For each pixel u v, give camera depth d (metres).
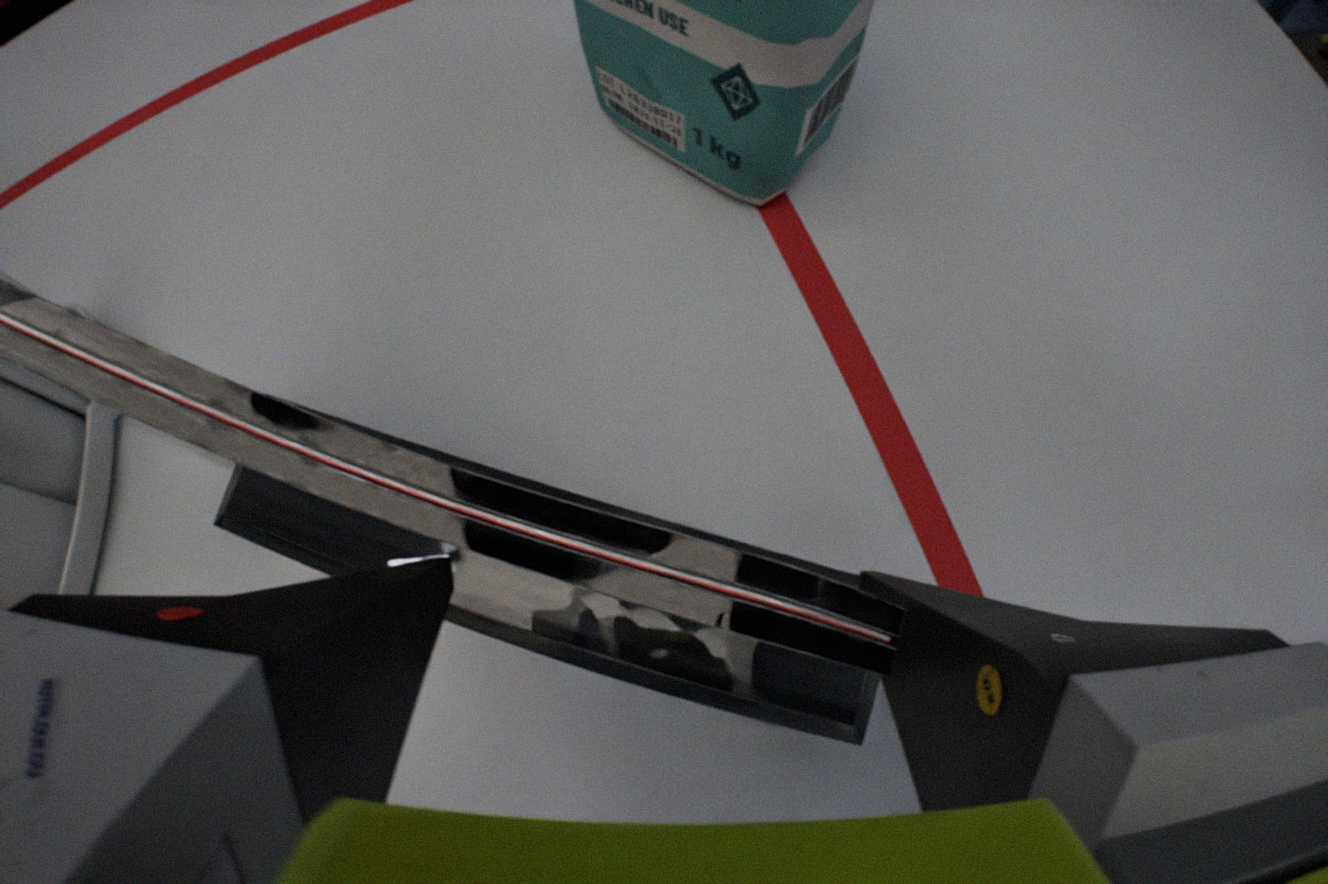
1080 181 0.260
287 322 0.239
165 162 0.263
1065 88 0.276
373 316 0.239
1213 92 0.283
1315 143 0.278
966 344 0.237
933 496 0.222
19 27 0.594
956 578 0.214
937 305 0.242
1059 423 0.229
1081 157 0.264
